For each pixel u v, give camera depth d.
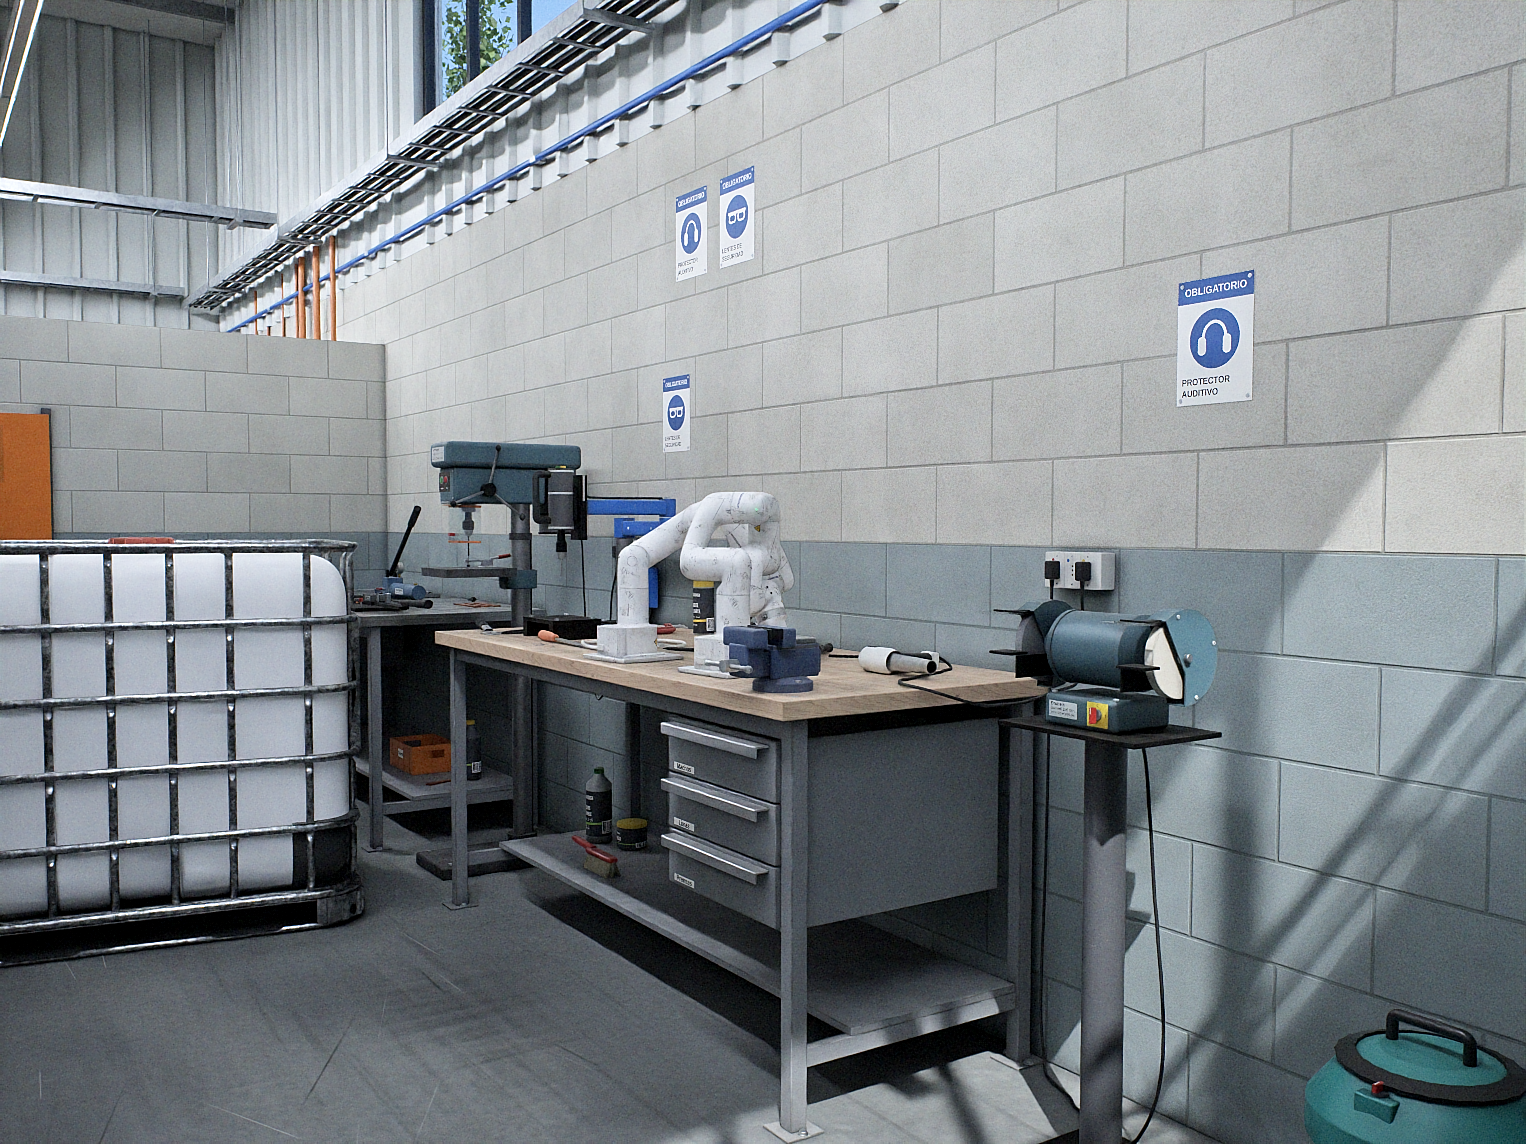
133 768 3.780
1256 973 2.569
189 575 3.867
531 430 5.405
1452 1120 1.839
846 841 2.775
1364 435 2.353
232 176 9.767
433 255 6.318
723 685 2.845
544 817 5.393
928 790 2.898
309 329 8.202
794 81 3.791
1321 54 2.404
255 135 9.139
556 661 3.470
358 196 6.709
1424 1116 1.852
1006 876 3.144
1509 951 2.163
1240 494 2.572
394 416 6.865
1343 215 2.376
